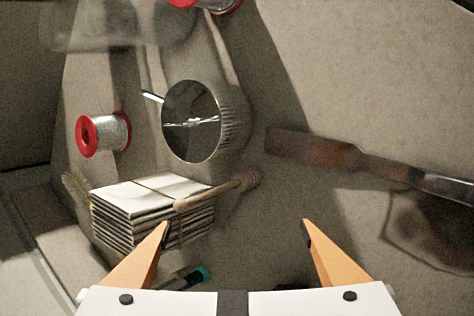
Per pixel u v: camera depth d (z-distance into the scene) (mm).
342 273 173
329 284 169
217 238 410
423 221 250
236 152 373
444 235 237
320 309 120
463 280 226
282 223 348
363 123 279
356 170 285
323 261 188
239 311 122
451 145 229
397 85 254
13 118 661
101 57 515
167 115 359
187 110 342
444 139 233
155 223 332
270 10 320
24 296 489
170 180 414
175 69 414
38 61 637
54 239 599
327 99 298
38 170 773
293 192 335
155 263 206
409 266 262
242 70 353
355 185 291
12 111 650
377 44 259
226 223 397
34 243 594
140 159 483
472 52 205
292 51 313
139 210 321
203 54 383
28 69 629
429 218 246
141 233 324
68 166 642
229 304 127
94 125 446
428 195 247
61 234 617
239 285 398
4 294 472
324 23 287
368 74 269
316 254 203
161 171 457
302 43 305
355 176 290
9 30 549
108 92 513
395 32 247
